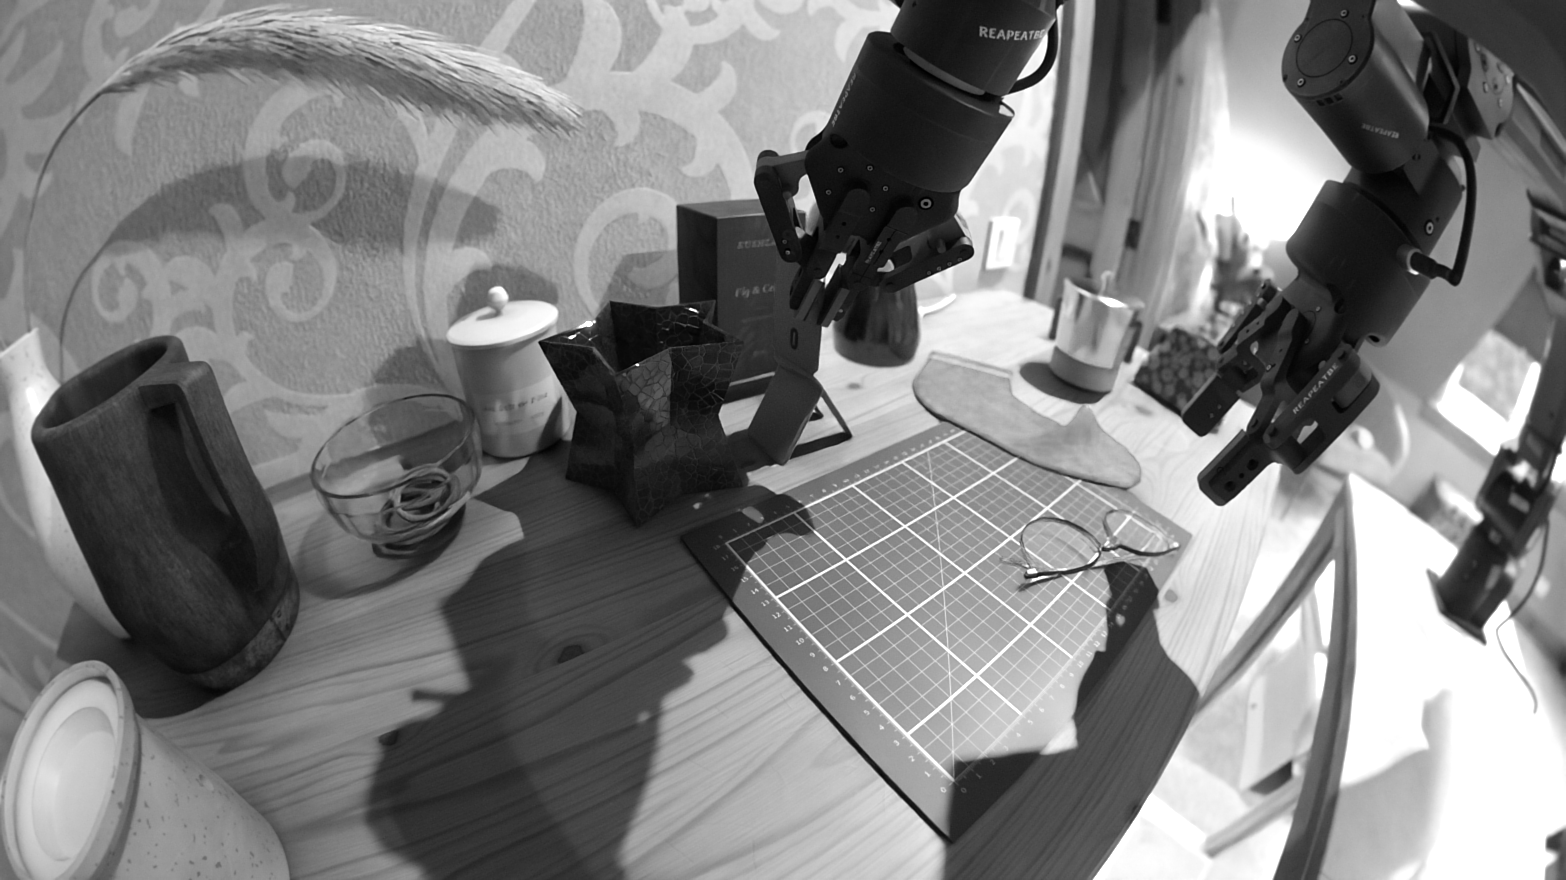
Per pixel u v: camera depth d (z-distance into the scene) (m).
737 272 0.394
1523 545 0.129
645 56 0.379
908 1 0.165
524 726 0.205
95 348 0.176
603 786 0.186
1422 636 0.209
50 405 0.088
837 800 0.187
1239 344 0.220
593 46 0.350
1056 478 0.373
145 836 0.050
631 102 0.396
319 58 0.168
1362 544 0.315
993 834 0.170
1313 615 0.824
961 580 0.289
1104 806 0.172
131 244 0.176
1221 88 1.274
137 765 0.062
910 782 0.191
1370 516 0.350
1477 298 0.771
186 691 0.160
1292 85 0.117
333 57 0.175
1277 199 1.546
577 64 0.352
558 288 0.445
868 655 0.247
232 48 0.128
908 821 0.178
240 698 0.173
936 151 0.195
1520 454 0.138
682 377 0.306
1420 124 0.074
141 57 0.085
